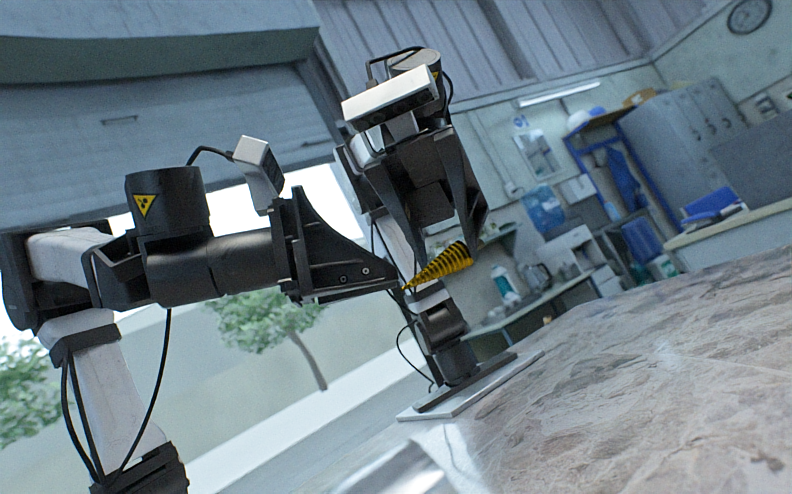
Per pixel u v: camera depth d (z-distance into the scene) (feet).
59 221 8.857
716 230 6.134
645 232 13.115
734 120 17.885
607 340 2.365
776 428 1.072
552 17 19.347
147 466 1.955
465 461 1.704
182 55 10.336
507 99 15.396
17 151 9.025
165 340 1.793
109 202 9.293
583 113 15.557
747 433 1.090
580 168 15.703
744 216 5.855
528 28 18.339
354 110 1.515
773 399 1.182
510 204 14.053
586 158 16.109
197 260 1.380
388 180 1.554
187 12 10.077
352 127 1.544
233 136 10.825
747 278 2.305
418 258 1.530
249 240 1.414
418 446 0.750
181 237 1.484
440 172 1.599
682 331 1.958
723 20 17.810
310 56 13.452
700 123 16.908
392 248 2.749
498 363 2.769
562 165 15.481
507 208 13.946
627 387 1.642
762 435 1.065
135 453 1.970
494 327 10.210
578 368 2.133
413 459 0.723
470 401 2.417
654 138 16.687
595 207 15.464
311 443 22.247
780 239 5.720
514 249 13.504
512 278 13.102
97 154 9.518
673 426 1.247
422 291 2.705
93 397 1.977
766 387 1.246
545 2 19.424
